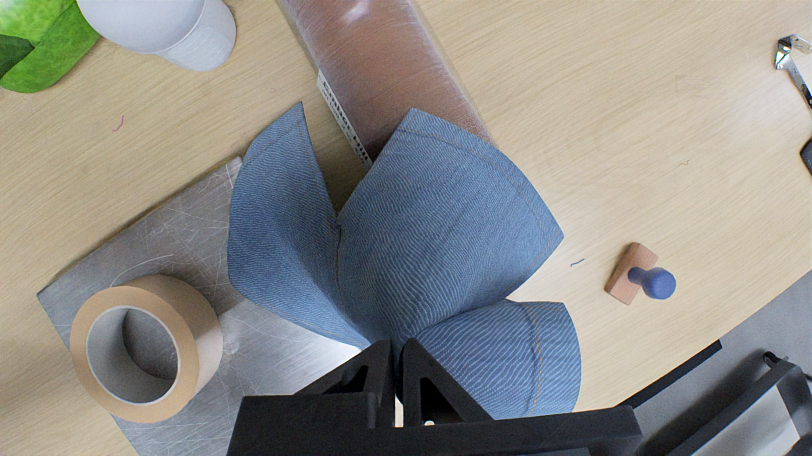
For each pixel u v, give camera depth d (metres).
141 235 0.358
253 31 0.386
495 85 0.392
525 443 0.083
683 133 0.396
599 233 0.401
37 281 0.397
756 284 0.407
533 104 0.393
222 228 0.358
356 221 0.239
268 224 0.331
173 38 0.280
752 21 0.390
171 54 0.312
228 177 0.356
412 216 0.217
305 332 0.364
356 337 0.357
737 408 1.174
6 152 0.388
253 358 0.365
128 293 0.312
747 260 0.405
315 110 0.391
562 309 0.187
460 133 0.296
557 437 0.084
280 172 0.316
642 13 0.389
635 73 0.392
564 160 0.397
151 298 0.312
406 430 0.088
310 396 0.097
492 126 0.394
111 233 0.395
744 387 1.352
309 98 0.390
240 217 0.338
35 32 0.301
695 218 0.402
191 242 0.359
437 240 0.199
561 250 0.402
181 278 0.360
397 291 0.166
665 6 0.389
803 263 0.407
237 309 0.362
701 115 0.396
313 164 0.296
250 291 0.357
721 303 0.407
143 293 0.312
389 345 0.138
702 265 0.405
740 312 0.408
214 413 0.368
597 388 0.410
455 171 0.262
